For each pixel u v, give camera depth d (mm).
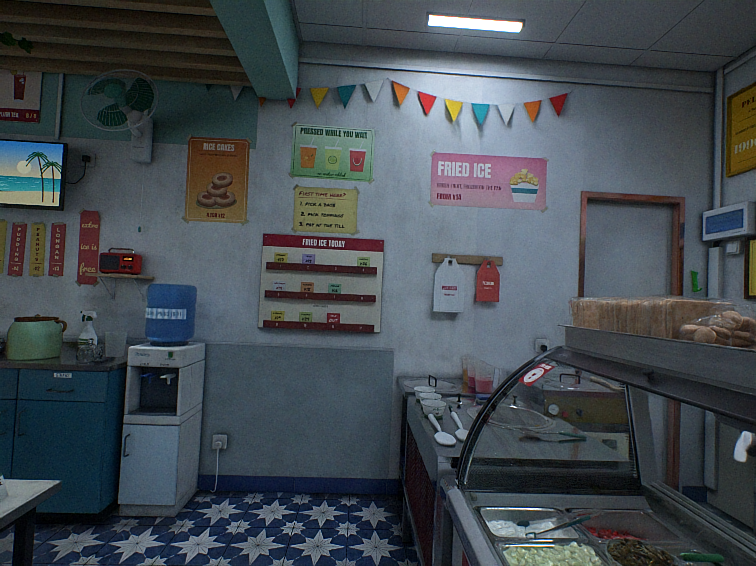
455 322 2520
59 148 2349
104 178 2438
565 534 1062
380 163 2526
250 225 2474
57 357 2160
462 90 2567
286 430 2445
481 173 2555
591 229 2654
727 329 800
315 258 2475
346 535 2018
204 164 2469
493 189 2556
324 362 2469
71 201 2424
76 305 2408
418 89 2552
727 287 2495
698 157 2633
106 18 1900
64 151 2351
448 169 2545
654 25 2248
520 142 2576
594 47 2457
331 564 1794
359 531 2058
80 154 2435
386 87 2542
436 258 2512
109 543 1869
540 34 2365
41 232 2409
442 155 2546
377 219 2514
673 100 2636
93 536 1916
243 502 2291
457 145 2554
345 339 2482
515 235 2556
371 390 2478
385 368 2486
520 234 2558
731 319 776
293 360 2459
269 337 2459
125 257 2332
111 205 2435
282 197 2489
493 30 2350
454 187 2544
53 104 2436
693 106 2642
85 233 2421
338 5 2206
